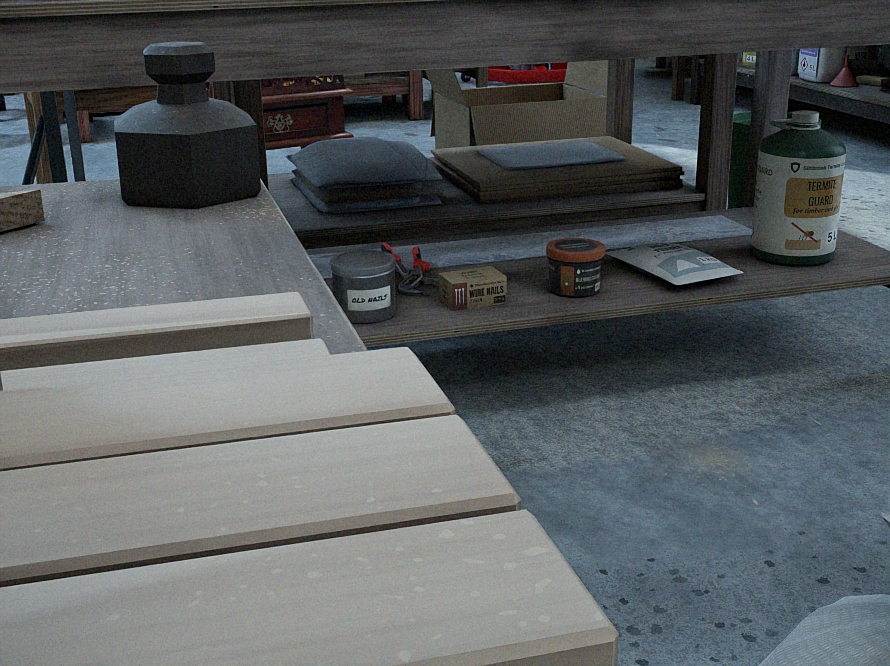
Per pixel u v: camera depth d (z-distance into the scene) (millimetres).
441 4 1618
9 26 1467
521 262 2211
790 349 2331
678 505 1726
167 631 102
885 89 4177
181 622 103
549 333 2446
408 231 2628
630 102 3288
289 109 3662
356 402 152
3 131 4977
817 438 1936
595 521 1685
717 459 1869
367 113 5258
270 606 106
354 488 128
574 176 2785
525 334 2443
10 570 112
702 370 2233
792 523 1669
